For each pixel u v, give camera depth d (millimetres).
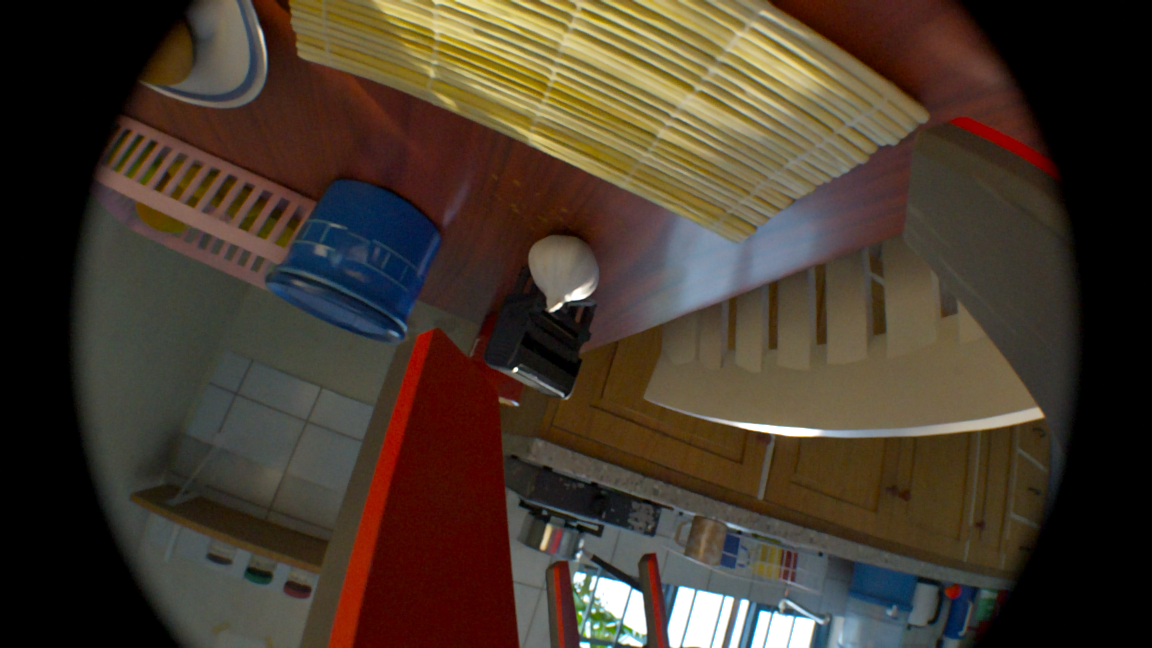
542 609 1277
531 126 202
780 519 968
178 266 789
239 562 1020
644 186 216
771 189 196
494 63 178
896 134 141
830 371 304
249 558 1031
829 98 141
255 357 1135
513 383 506
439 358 67
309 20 172
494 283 442
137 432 824
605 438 852
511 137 229
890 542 1092
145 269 687
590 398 855
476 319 592
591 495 903
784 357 347
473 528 59
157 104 292
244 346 1129
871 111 137
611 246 303
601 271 343
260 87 213
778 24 125
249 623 1002
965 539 1233
